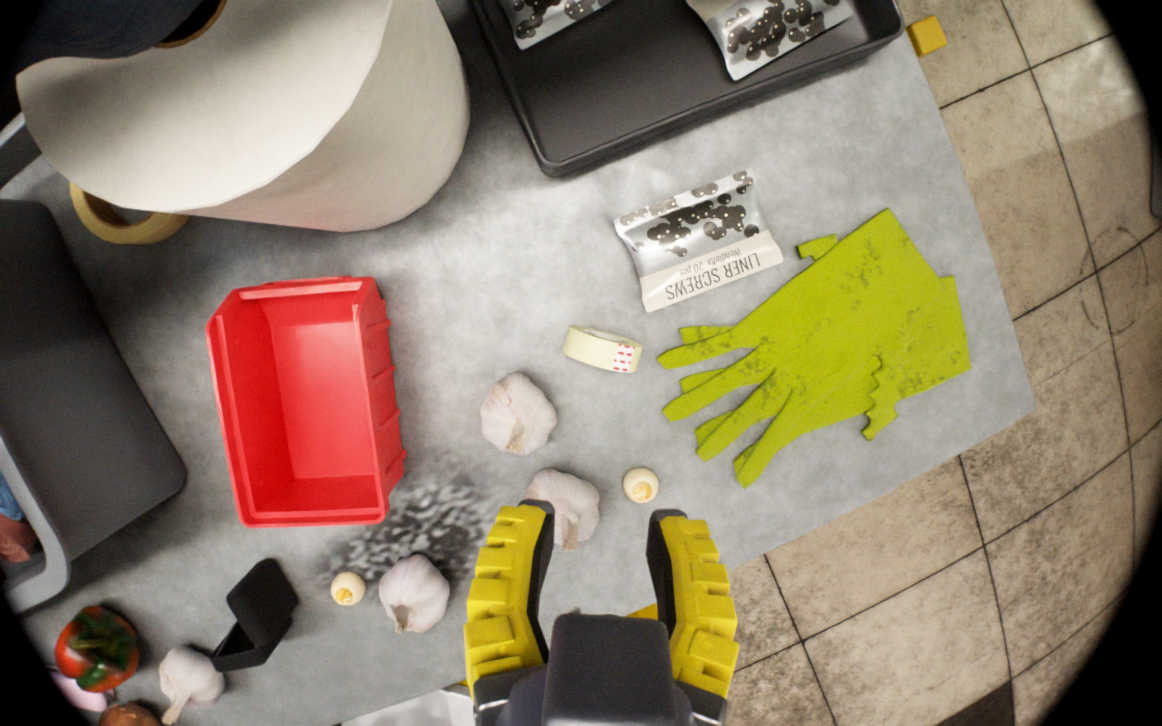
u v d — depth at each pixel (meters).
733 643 0.137
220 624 0.445
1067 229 1.297
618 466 0.432
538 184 0.403
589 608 0.448
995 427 0.435
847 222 0.411
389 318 0.413
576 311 0.415
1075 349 1.340
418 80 0.257
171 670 0.411
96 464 0.341
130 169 0.203
